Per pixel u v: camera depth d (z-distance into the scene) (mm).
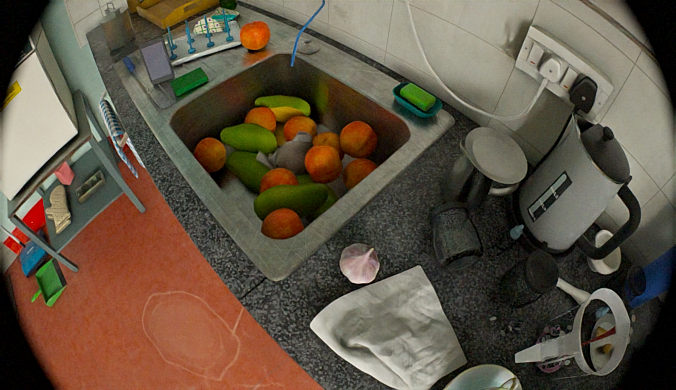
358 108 707
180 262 1306
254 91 782
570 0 314
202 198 504
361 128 669
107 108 748
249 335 1154
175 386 983
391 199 522
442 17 536
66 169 1211
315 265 454
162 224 1406
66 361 906
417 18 580
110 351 1009
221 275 436
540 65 410
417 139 598
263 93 810
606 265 398
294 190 598
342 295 430
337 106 756
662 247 359
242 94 758
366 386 357
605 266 397
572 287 412
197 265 1306
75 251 1261
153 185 1532
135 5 1013
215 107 717
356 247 433
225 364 1073
